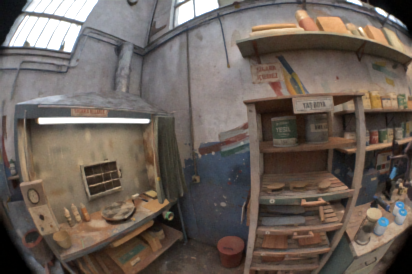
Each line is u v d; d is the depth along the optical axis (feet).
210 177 4.356
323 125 1.761
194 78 4.445
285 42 2.554
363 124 1.072
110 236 1.997
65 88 2.488
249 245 2.052
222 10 3.537
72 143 2.591
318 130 1.811
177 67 4.787
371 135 1.564
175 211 5.291
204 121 4.348
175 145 4.333
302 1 2.186
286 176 2.790
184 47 4.601
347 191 1.196
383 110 1.108
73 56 2.440
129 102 3.571
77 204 2.327
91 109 2.165
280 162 3.177
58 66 1.964
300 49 2.719
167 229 4.951
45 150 1.640
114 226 2.446
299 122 2.898
